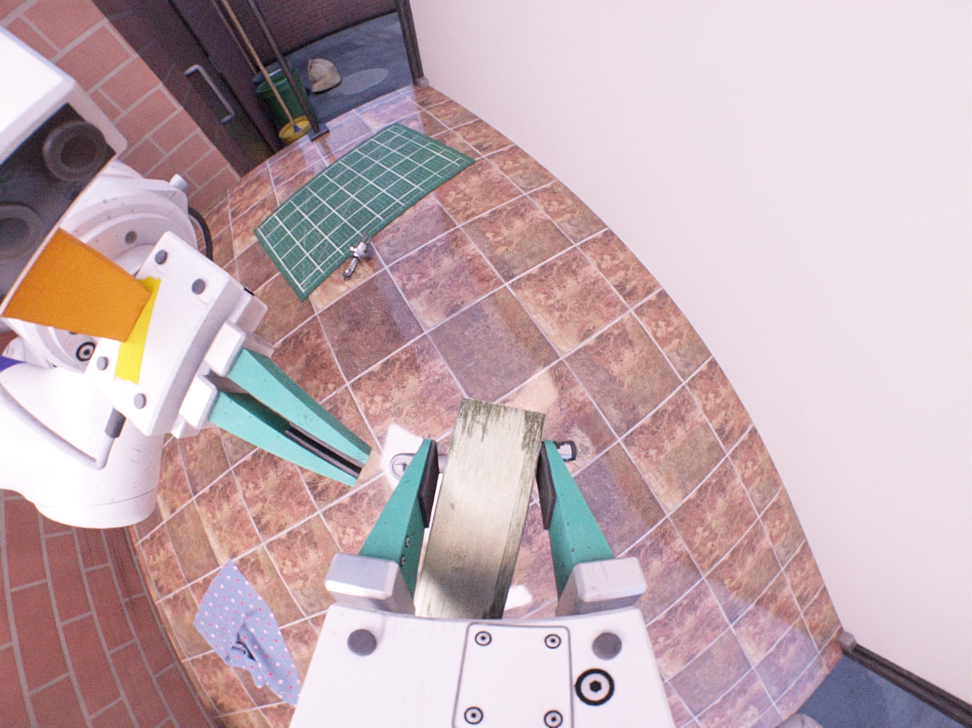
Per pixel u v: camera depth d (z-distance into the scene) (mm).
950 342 99
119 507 116
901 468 162
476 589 98
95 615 279
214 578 363
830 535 284
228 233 565
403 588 69
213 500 405
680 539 372
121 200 59
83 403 104
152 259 72
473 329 468
